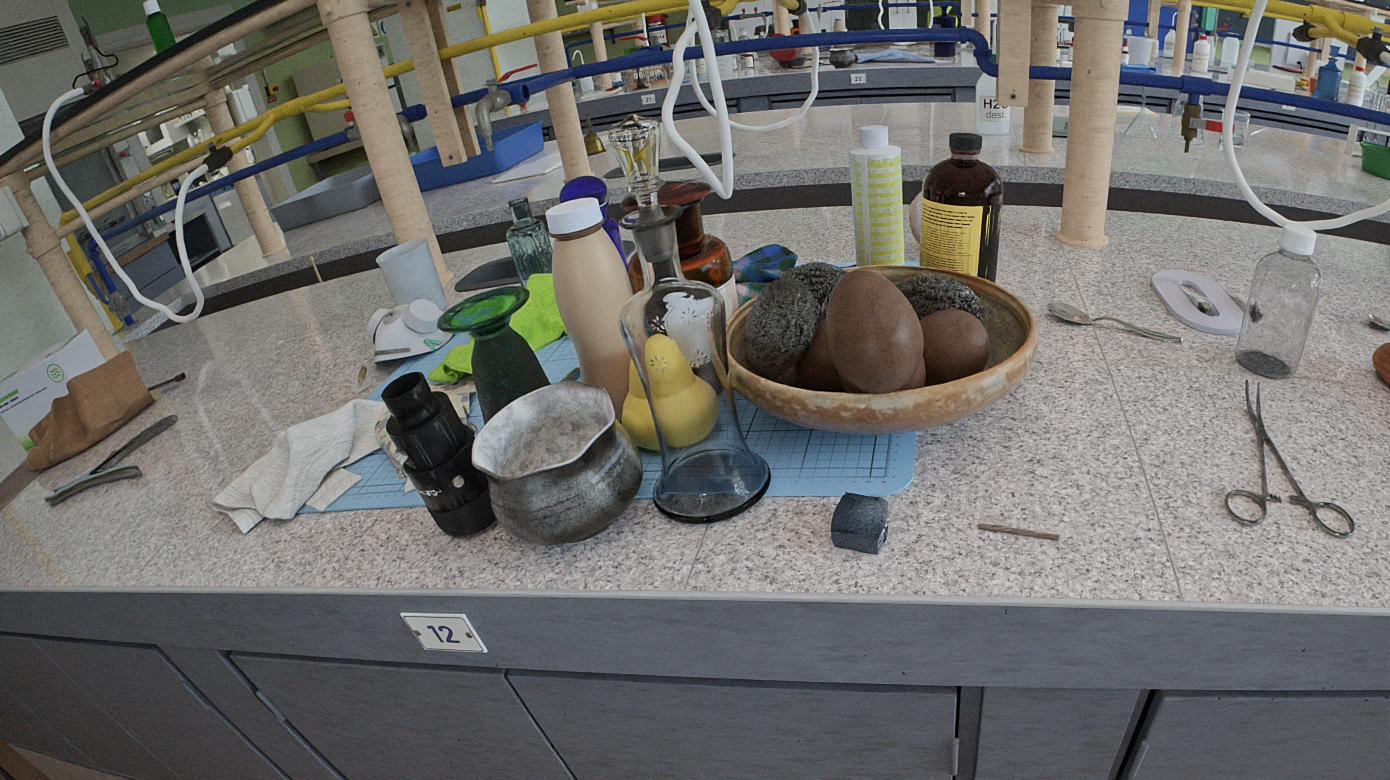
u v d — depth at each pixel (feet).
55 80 5.408
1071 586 1.382
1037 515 1.530
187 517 1.775
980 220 1.923
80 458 2.278
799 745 1.937
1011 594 1.373
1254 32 1.972
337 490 1.743
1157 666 1.473
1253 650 1.417
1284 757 1.859
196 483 1.920
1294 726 1.748
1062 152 4.002
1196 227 2.946
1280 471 1.627
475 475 1.484
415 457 1.368
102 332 3.036
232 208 17.859
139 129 2.931
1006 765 1.946
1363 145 4.152
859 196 2.153
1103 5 1.986
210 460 2.022
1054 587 1.382
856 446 1.714
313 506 1.703
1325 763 1.876
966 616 1.399
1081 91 2.275
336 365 2.433
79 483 2.010
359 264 4.182
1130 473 1.625
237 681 2.011
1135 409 1.819
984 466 1.656
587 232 1.502
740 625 1.462
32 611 1.707
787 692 1.760
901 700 1.753
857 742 1.905
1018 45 2.813
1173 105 8.018
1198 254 2.680
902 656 1.500
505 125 8.454
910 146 4.145
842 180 3.849
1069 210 2.638
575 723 1.953
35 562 1.716
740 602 1.411
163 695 2.187
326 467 1.775
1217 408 1.824
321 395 2.248
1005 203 3.890
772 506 1.584
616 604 1.440
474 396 2.053
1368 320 2.286
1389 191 3.891
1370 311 2.348
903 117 4.981
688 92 8.245
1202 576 1.388
